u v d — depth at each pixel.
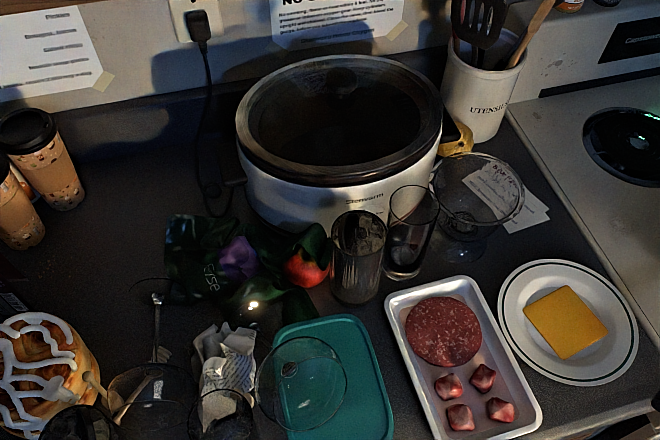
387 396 0.638
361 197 0.722
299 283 0.760
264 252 0.746
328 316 0.696
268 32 0.840
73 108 0.853
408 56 0.937
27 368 0.602
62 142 0.794
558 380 0.694
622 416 0.692
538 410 0.669
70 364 0.603
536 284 0.783
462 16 0.838
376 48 0.922
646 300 0.783
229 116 0.927
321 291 0.785
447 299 0.765
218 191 0.882
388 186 0.724
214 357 0.651
